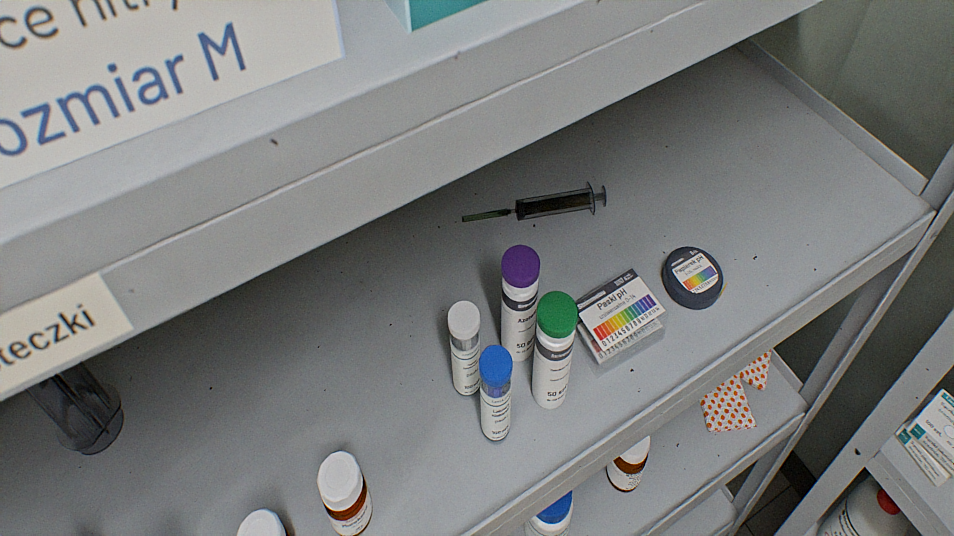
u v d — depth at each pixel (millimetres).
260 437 553
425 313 624
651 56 259
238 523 509
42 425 567
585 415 553
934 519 837
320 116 192
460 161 236
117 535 507
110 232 178
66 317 186
